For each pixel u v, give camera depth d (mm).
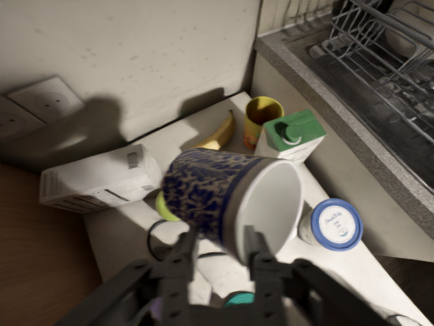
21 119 333
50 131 394
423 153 326
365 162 351
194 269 118
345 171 412
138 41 339
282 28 463
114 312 77
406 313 366
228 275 405
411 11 355
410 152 320
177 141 537
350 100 368
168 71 431
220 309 75
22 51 266
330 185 484
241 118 561
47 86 311
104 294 79
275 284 79
